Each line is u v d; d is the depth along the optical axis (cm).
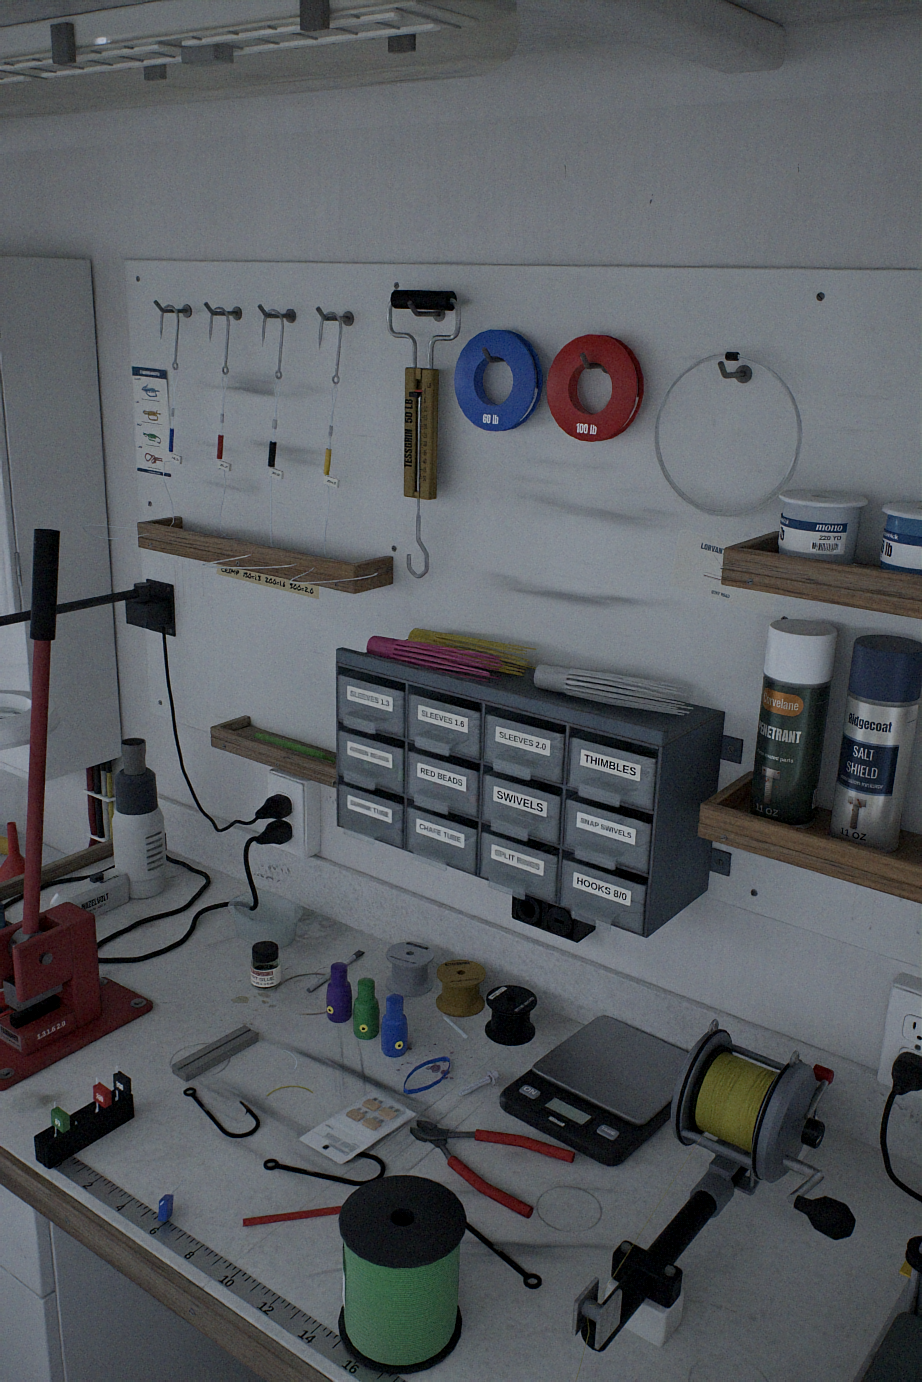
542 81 128.3
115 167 171.3
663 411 128.6
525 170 133.1
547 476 139.1
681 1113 118.0
